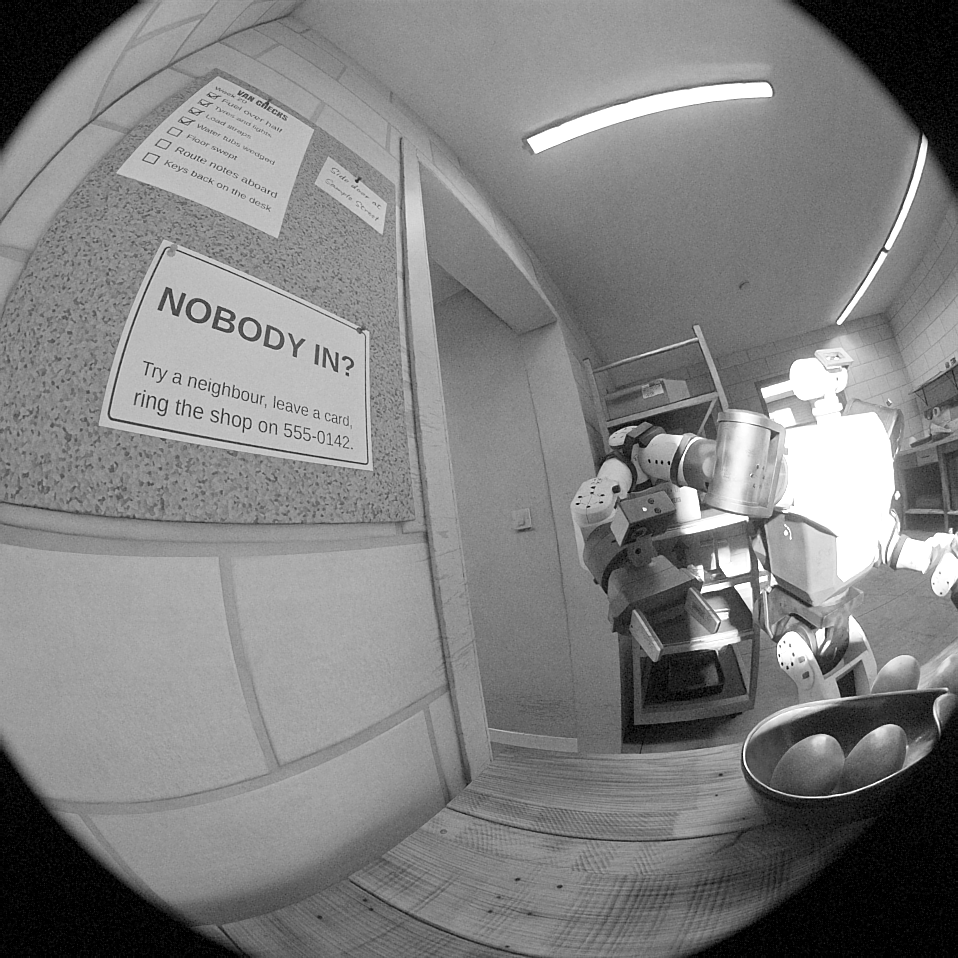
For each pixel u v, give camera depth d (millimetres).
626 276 1840
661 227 1403
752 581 953
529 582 1450
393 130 617
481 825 186
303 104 347
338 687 248
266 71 263
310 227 330
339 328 346
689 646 1036
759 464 369
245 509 221
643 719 1055
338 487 304
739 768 150
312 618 254
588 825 159
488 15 417
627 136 888
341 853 149
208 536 198
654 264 1713
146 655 127
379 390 383
